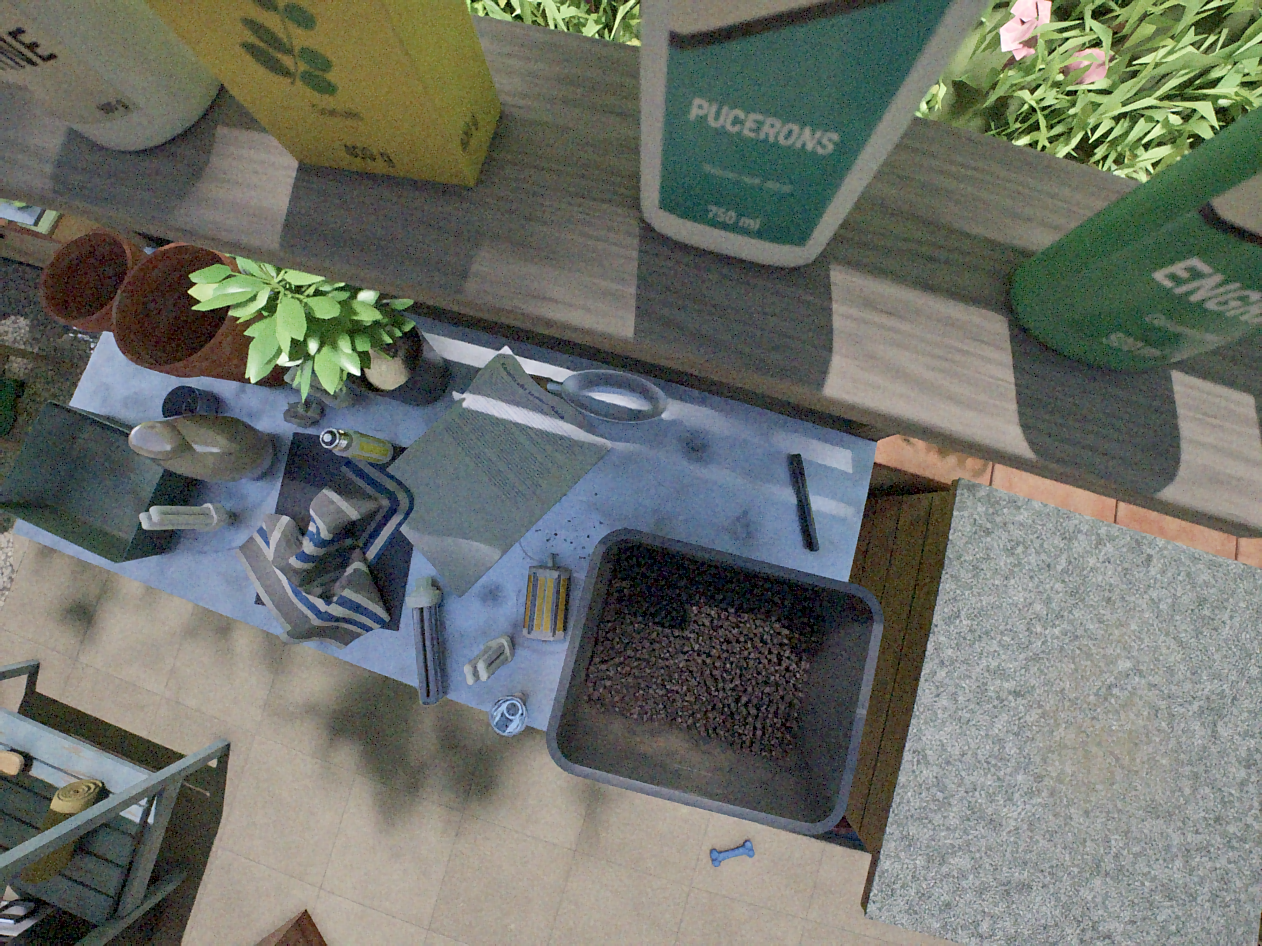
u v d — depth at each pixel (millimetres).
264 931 1199
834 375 173
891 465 892
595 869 1224
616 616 487
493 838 1238
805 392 175
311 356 363
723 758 444
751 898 1208
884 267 180
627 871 1222
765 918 1199
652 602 497
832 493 545
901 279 179
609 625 485
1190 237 114
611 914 1205
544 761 1270
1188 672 705
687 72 108
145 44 165
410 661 519
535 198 186
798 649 486
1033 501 752
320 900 1212
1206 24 450
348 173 190
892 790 693
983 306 177
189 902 1211
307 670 1312
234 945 1193
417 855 1231
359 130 164
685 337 176
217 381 574
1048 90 559
